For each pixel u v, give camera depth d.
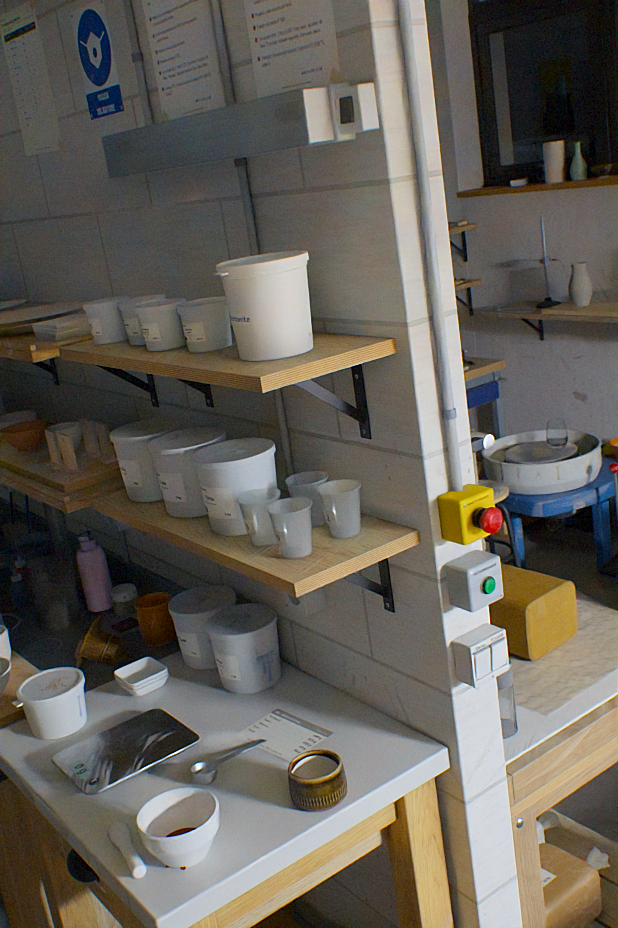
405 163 1.423
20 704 1.872
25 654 2.316
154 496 1.918
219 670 1.971
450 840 1.765
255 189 1.675
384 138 1.398
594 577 4.319
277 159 1.604
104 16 1.901
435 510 1.556
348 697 1.884
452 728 1.665
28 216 2.464
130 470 1.909
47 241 2.416
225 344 1.633
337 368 1.444
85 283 2.312
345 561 1.505
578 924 2.215
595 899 2.242
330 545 1.575
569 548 4.647
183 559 2.315
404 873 1.755
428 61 1.420
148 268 2.050
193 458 1.679
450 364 1.530
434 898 1.765
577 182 4.425
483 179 5.111
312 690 1.928
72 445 2.110
